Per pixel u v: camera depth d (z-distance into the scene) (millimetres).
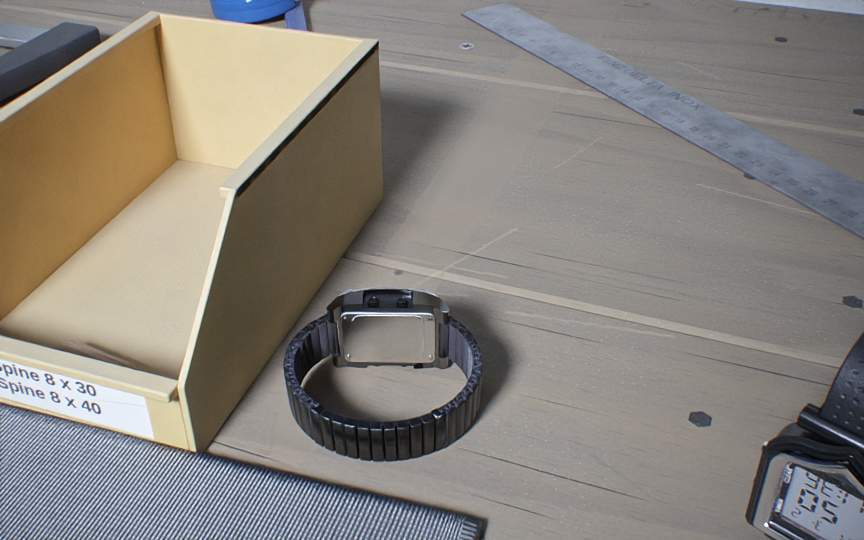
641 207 419
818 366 333
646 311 360
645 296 367
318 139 346
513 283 376
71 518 278
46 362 296
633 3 615
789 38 565
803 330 349
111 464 296
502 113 494
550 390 326
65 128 373
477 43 568
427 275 385
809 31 572
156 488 288
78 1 638
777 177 434
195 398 294
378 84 395
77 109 378
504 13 601
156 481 290
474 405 305
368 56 378
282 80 410
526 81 524
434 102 506
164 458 298
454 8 614
